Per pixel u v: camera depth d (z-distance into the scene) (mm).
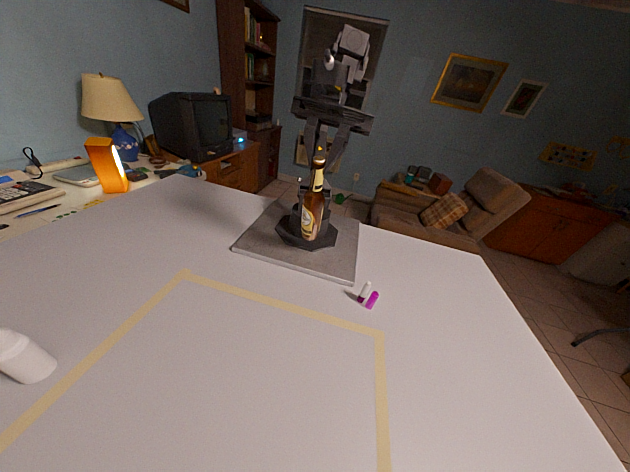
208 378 352
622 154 2278
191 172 1261
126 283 465
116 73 1295
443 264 735
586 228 2327
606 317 2083
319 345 429
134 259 520
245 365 377
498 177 1492
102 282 456
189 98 1317
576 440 374
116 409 303
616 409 1360
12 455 255
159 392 326
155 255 542
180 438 291
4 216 776
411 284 624
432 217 1802
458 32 2090
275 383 363
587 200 2300
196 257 561
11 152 991
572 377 1489
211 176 1751
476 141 2529
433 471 309
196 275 514
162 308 434
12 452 257
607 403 1382
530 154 2471
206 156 1605
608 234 2279
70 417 289
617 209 2320
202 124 1484
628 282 2393
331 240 685
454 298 609
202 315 437
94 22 1136
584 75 2041
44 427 277
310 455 300
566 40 1953
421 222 1953
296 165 3237
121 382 328
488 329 539
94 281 455
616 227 2230
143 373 342
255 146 2280
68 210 860
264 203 858
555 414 403
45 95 1043
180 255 557
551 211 2321
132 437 284
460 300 607
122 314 410
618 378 1548
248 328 432
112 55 1251
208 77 1992
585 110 2167
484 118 2396
